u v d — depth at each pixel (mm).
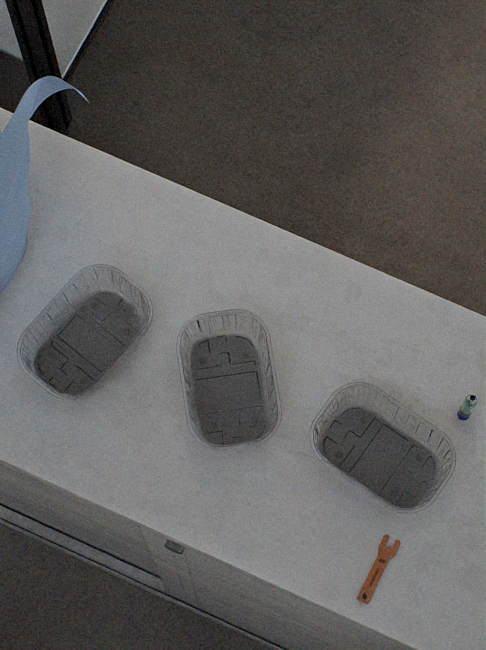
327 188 3466
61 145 2423
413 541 2271
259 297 2362
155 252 2380
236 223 2391
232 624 3166
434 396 2324
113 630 3227
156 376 2332
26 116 2079
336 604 2249
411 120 3506
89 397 2324
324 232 3441
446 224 3445
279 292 2364
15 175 2168
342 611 2246
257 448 2305
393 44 3552
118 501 2285
